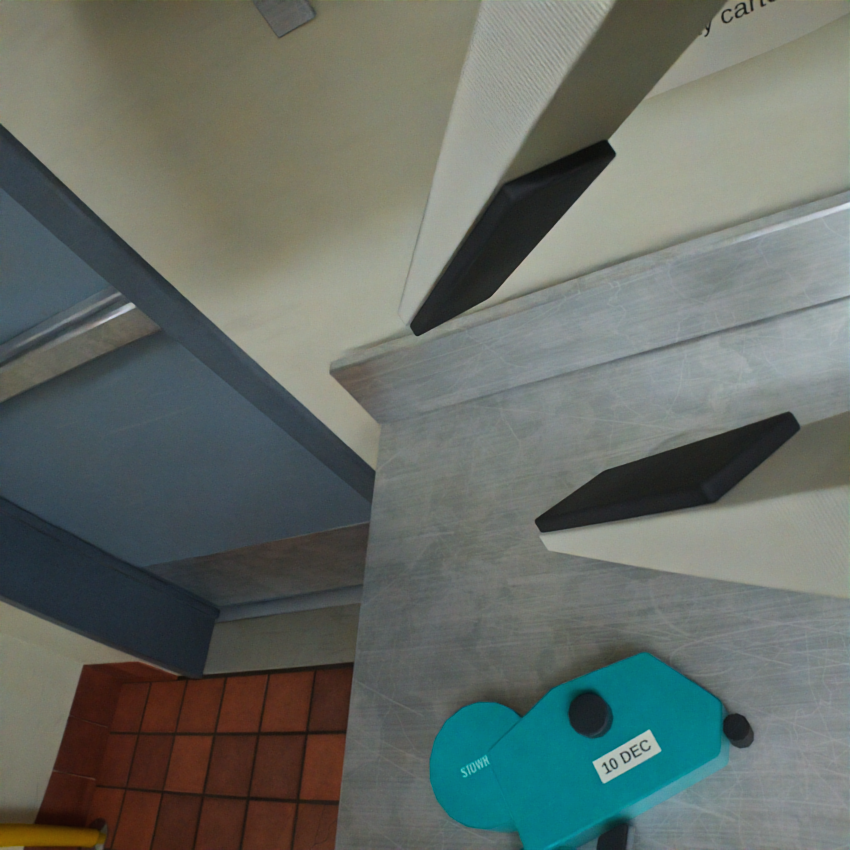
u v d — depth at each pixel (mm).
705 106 435
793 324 528
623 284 523
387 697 526
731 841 361
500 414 632
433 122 462
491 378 630
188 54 429
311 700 1616
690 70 414
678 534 57
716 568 55
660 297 532
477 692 491
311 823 1429
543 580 515
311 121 467
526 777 399
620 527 65
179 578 1751
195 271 592
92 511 1455
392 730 508
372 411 687
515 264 78
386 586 586
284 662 1719
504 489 581
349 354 672
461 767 424
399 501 634
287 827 1451
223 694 1763
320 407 752
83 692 1857
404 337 611
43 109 464
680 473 60
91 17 408
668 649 441
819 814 350
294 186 512
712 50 401
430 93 444
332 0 396
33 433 1200
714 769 376
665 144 462
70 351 892
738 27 388
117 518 1475
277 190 516
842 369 485
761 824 359
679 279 515
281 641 1763
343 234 548
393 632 556
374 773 495
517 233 65
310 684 1642
